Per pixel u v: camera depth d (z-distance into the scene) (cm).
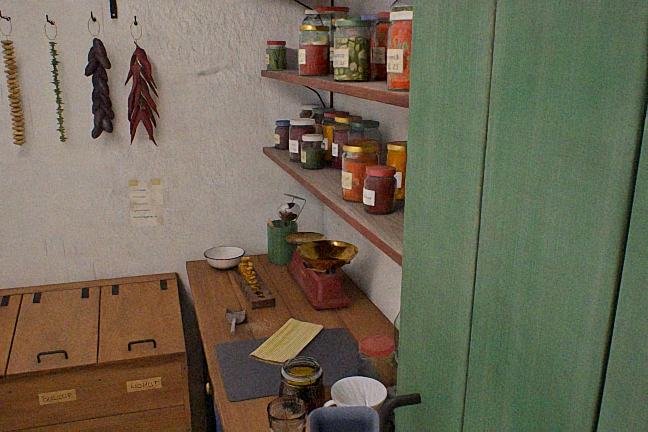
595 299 36.7
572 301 38.9
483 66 47.7
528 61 41.8
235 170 229.4
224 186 229.8
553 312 41.0
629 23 32.4
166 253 230.0
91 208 217.0
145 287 219.3
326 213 242.8
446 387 58.6
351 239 214.8
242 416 134.1
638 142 32.8
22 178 207.3
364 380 131.4
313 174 178.5
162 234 227.5
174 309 210.0
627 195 33.7
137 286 219.4
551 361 41.5
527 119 42.4
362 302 195.5
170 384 196.8
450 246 55.7
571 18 37.0
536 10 40.4
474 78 49.3
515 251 45.1
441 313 58.6
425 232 61.0
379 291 191.9
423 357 63.7
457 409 56.5
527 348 44.3
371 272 197.7
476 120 49.4
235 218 234.6
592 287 36.9
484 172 48.8
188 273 220.2
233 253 231.3
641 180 32.4
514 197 44.7
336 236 232.0
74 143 209.4
